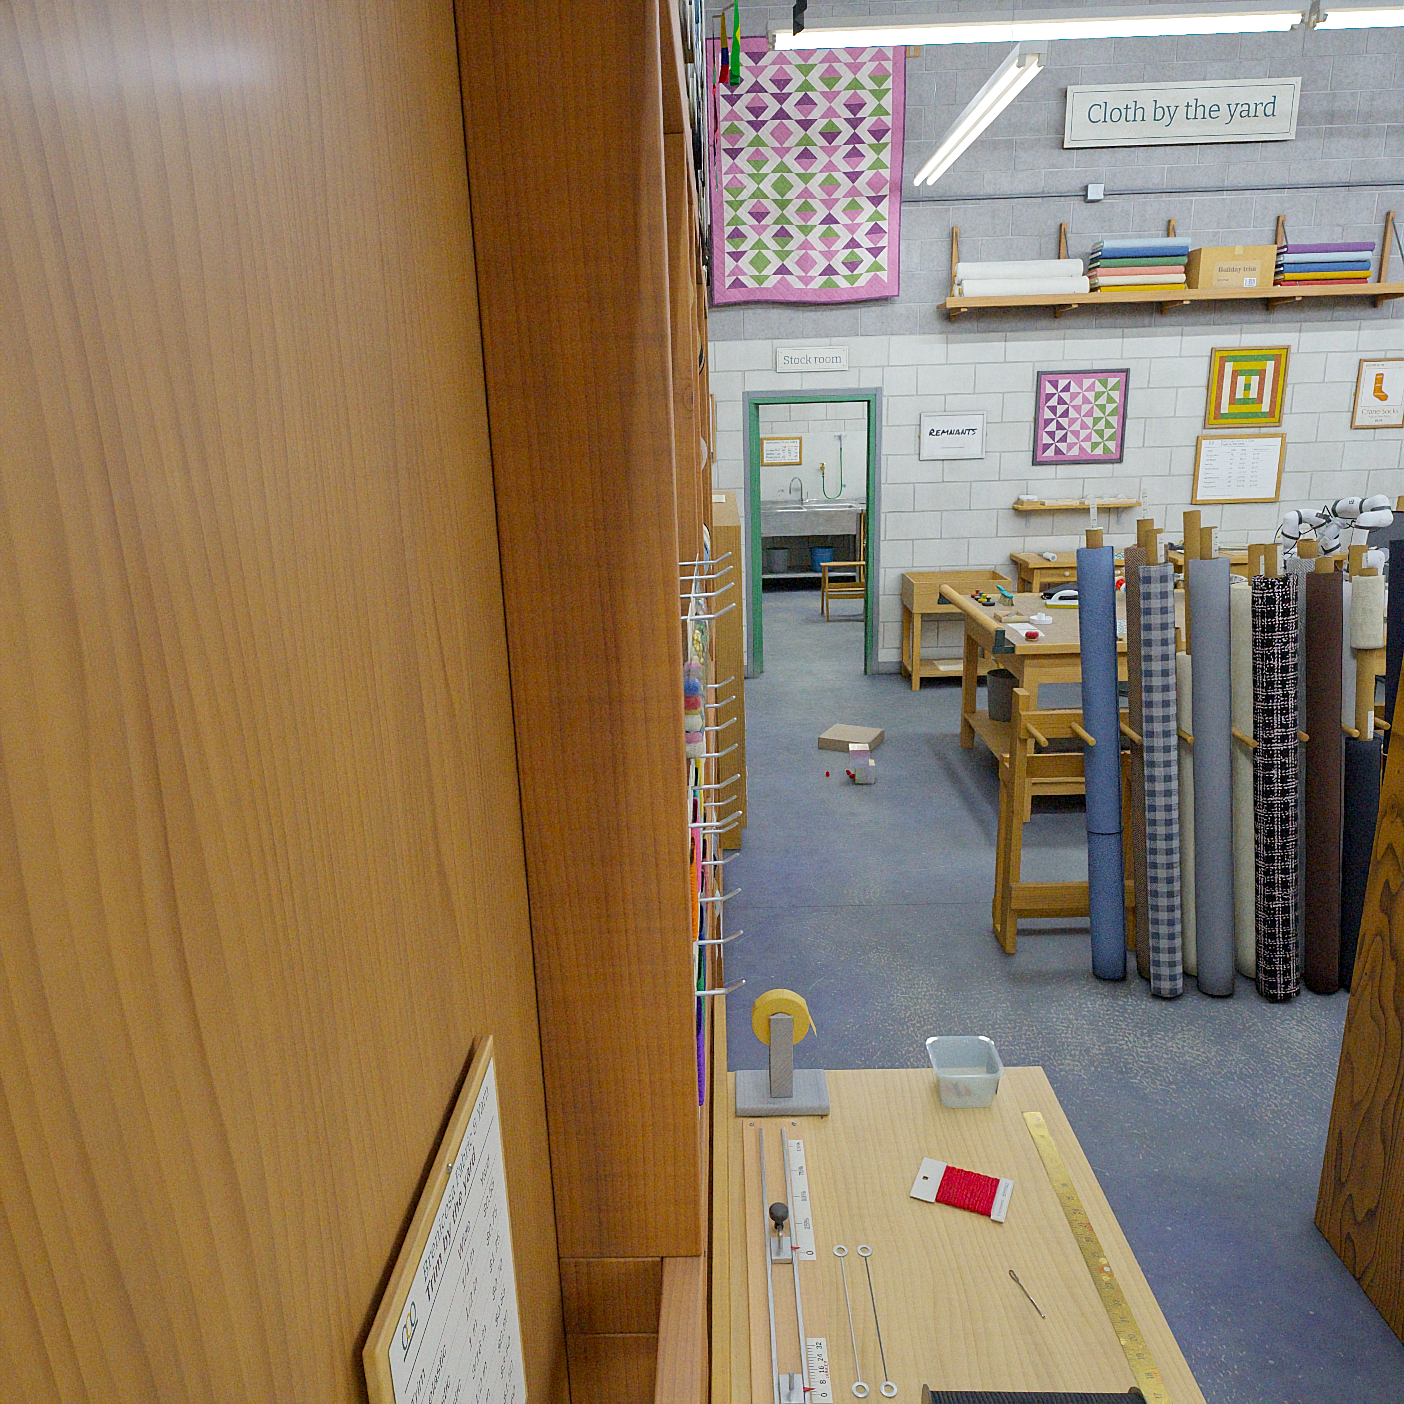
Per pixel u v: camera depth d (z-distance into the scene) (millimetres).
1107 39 6741
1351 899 3494
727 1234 1208
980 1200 1449
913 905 4266
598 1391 1000
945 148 5745
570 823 839
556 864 849
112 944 282
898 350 7280
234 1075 349
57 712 261
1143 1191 2694
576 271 725
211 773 338
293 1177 393
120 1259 282
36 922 251
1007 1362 1215
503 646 790
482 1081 639
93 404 279
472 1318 598
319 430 437
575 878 852
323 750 432
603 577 784
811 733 6551
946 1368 1210
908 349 7277
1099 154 6925
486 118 700
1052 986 3647
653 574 783
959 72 6803
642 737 818
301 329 421
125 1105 286
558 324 735
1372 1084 2320
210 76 349
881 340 7263
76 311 273
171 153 323
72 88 274
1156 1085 3106
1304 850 3545
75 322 272
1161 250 6761
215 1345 331
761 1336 1238
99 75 286
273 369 393
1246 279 6811
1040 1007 3523
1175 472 7483
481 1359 617
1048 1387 1183
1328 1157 2500
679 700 810
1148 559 3280
